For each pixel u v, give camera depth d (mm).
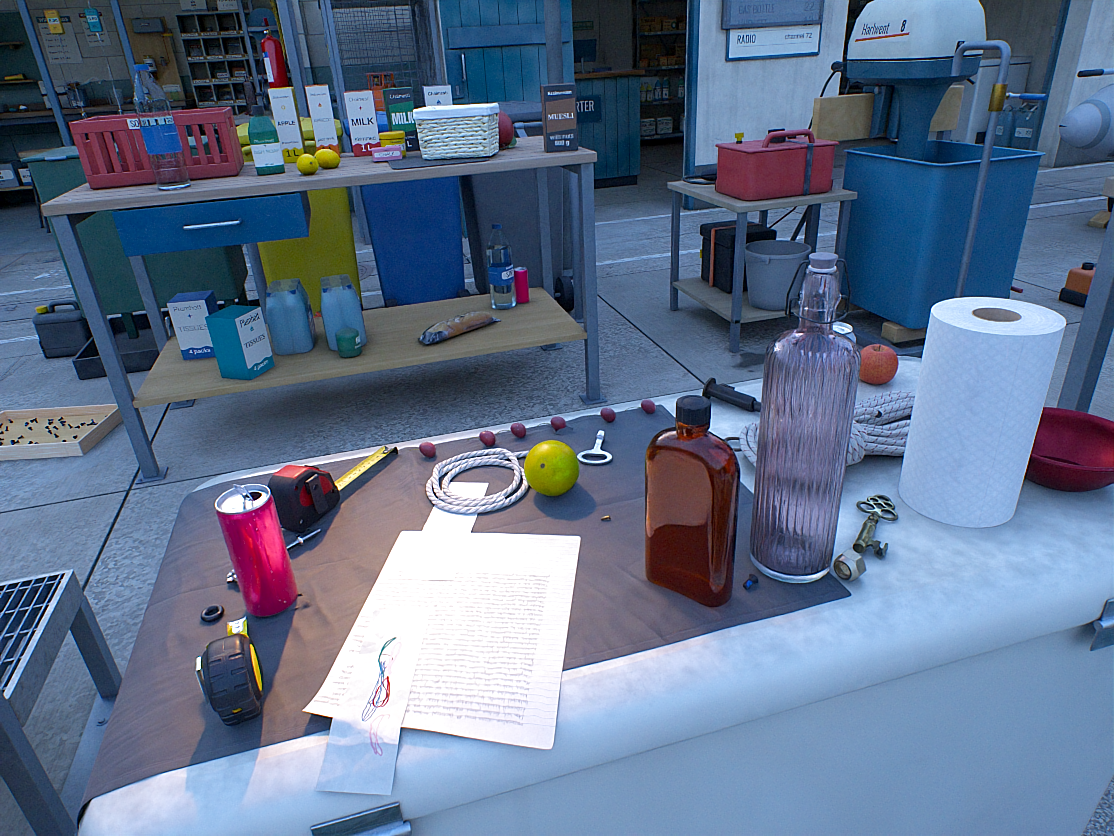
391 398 2698
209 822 561
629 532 843
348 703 636
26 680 1136
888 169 2716
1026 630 735
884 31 2722
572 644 689
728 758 719
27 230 6288
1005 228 2662
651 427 1073
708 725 660
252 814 567
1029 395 744
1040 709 848
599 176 6480
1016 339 716
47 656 1212
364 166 2205
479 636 703
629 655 673
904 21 2628
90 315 2017
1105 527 803
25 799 1117
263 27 6370
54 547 1952
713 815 758
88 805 582
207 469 2291
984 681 786
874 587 737
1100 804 1149
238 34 7476
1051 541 786
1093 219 4363
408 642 702
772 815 790
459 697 638
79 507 2129
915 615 707
